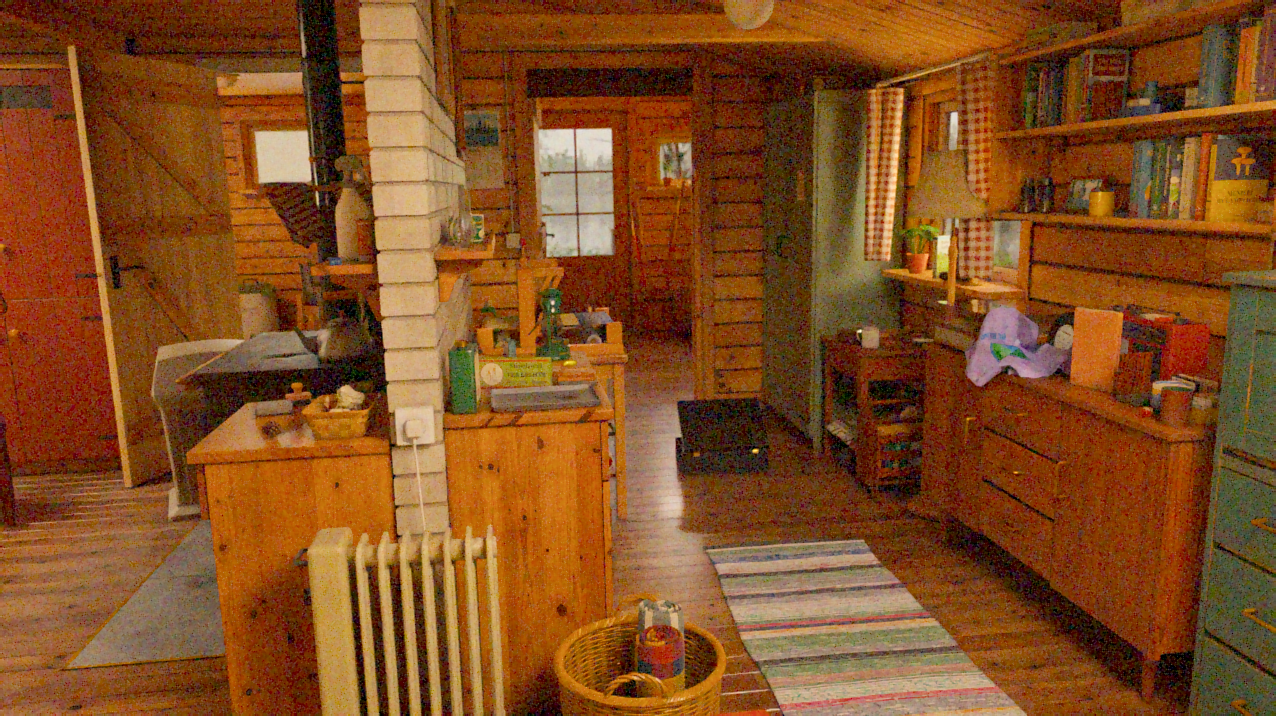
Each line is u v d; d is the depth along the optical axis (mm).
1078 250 3160
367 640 1984
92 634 2857
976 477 3064
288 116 7652
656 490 4088
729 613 2899
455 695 2031
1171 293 2726
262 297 7486
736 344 5431
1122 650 2616
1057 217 2914
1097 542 2438
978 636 2716
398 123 2012
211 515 2127
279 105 7654
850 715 2319
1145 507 2245
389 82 1994
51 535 3710
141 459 4330
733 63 5120
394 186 2035
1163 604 2223
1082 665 2541
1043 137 3282
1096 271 3080
